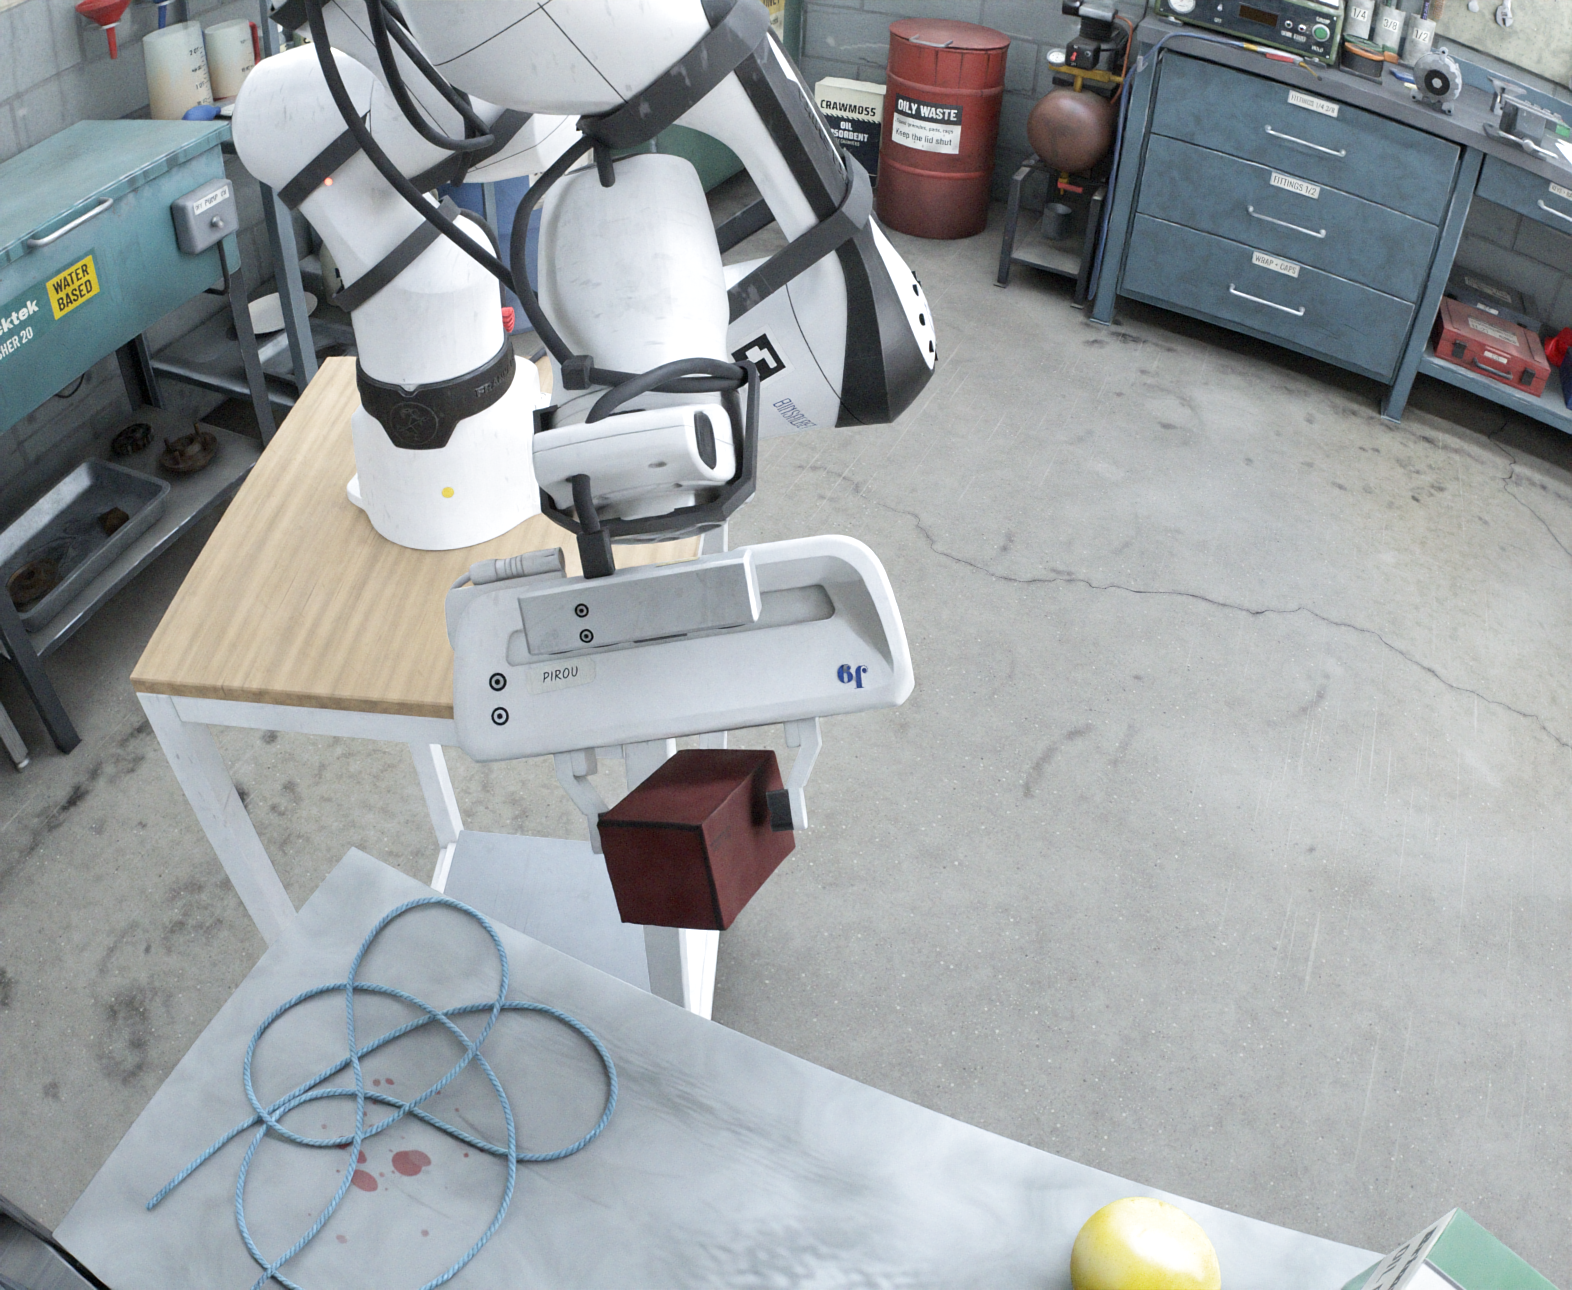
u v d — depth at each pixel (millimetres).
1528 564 2439
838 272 530
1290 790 1913
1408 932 1697
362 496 892
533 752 499
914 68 3060
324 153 651
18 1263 437
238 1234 477
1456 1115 1451
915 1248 503
